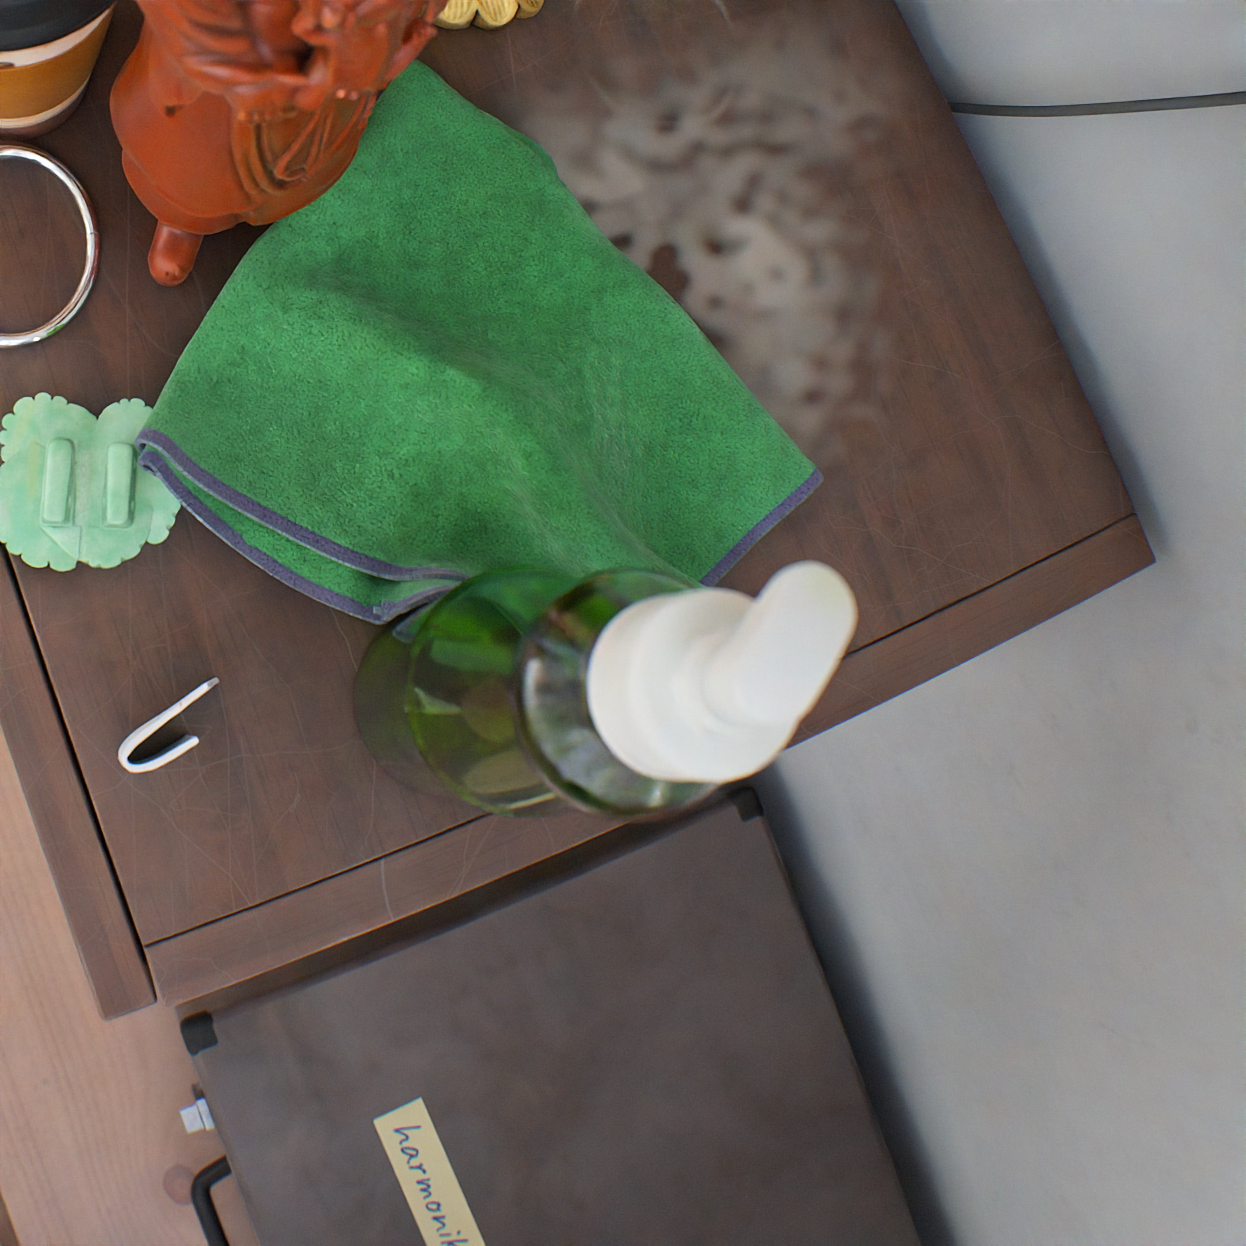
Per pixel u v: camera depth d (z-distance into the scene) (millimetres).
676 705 236
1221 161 413
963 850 663
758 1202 745
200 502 439
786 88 511
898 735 699
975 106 508
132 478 438
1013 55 492
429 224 475
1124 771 531
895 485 469
